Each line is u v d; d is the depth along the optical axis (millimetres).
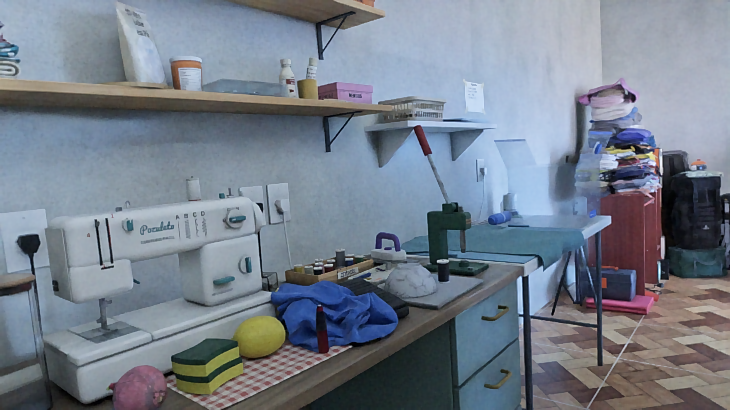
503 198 2590
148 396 637
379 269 1441
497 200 2705
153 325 811
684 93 4136
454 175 2319
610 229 3279
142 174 1143
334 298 982
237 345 784
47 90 821
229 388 740
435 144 2181
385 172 1891
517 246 1697
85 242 727
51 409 708
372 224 1830
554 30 3456
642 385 2115
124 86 924
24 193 955
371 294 1016
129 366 744
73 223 719
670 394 2018
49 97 874
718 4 3902
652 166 3367
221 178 1314
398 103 1753
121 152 1104
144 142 1146
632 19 4318
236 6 1345
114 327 814
